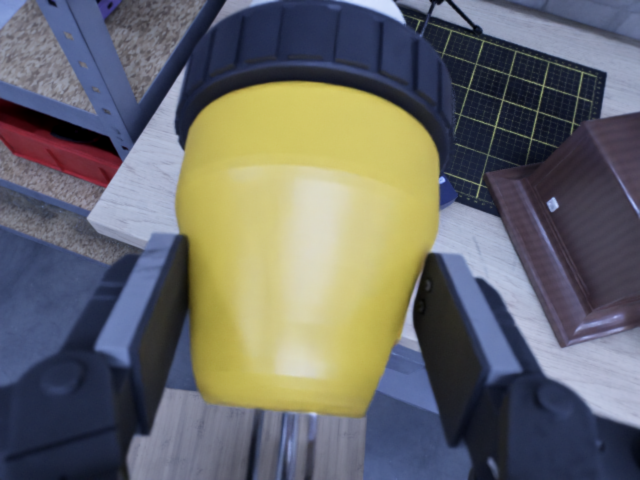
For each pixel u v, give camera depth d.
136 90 0.624
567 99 0.670
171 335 0.097
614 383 0.512
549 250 0.548
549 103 0.665
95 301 0.087
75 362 0.067
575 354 0.522
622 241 0.460
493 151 0.624
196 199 0.103
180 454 0.629
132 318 0.079
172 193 0.566
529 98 0.666
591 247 0.499
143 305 0.082
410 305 0.531
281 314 0.091
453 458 1.306
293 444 0.116
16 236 1.474
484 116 0.647
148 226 0.546
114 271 0.095
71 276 1.435
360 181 0.094
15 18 0.658
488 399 0.078
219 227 0.098
